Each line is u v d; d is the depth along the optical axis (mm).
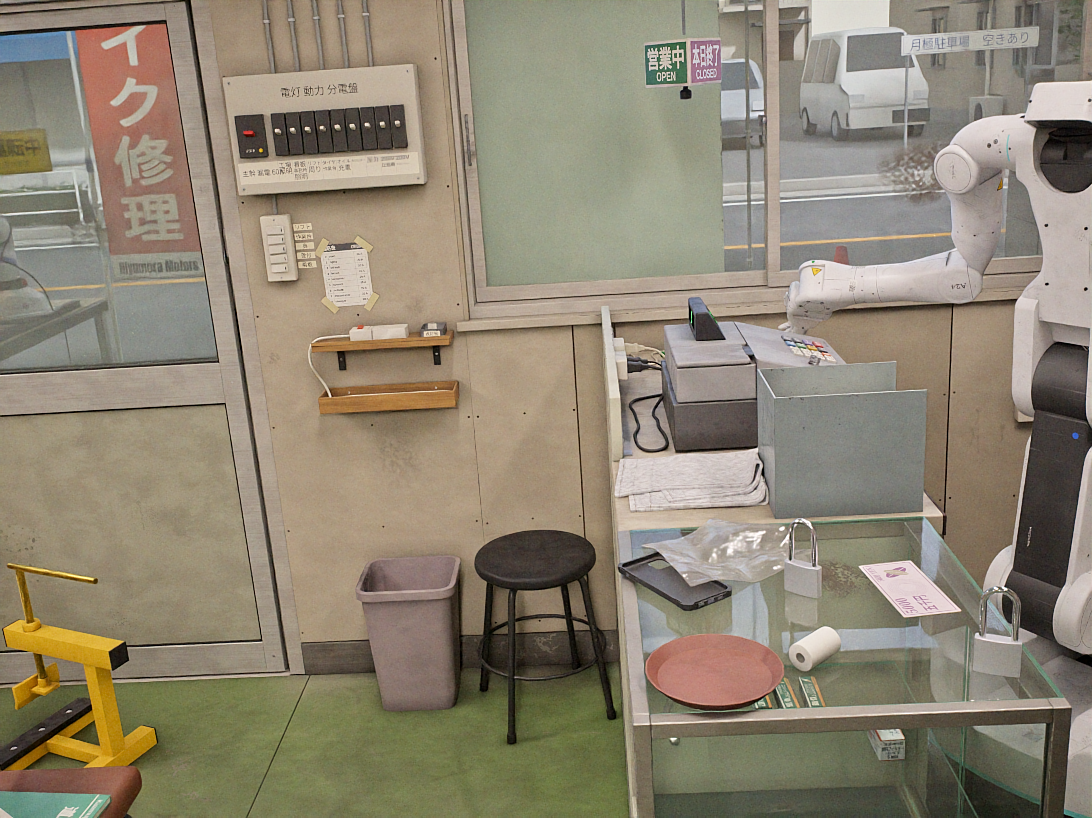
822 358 2106
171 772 2738
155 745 2858
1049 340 2061
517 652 3105
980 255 2188
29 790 1952
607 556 3014
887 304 2775
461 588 3059
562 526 2996
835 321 2811
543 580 2658
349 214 2772
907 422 1690
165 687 3136
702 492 1840
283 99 2636
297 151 2654
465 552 3027
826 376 1847
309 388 2907
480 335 2851
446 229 2775
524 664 3115
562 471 2950
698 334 2162
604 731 2783
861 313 2803
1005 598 2143
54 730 2865
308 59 2668
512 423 2916
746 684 1280
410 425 2927
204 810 2584
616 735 2763
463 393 2897
